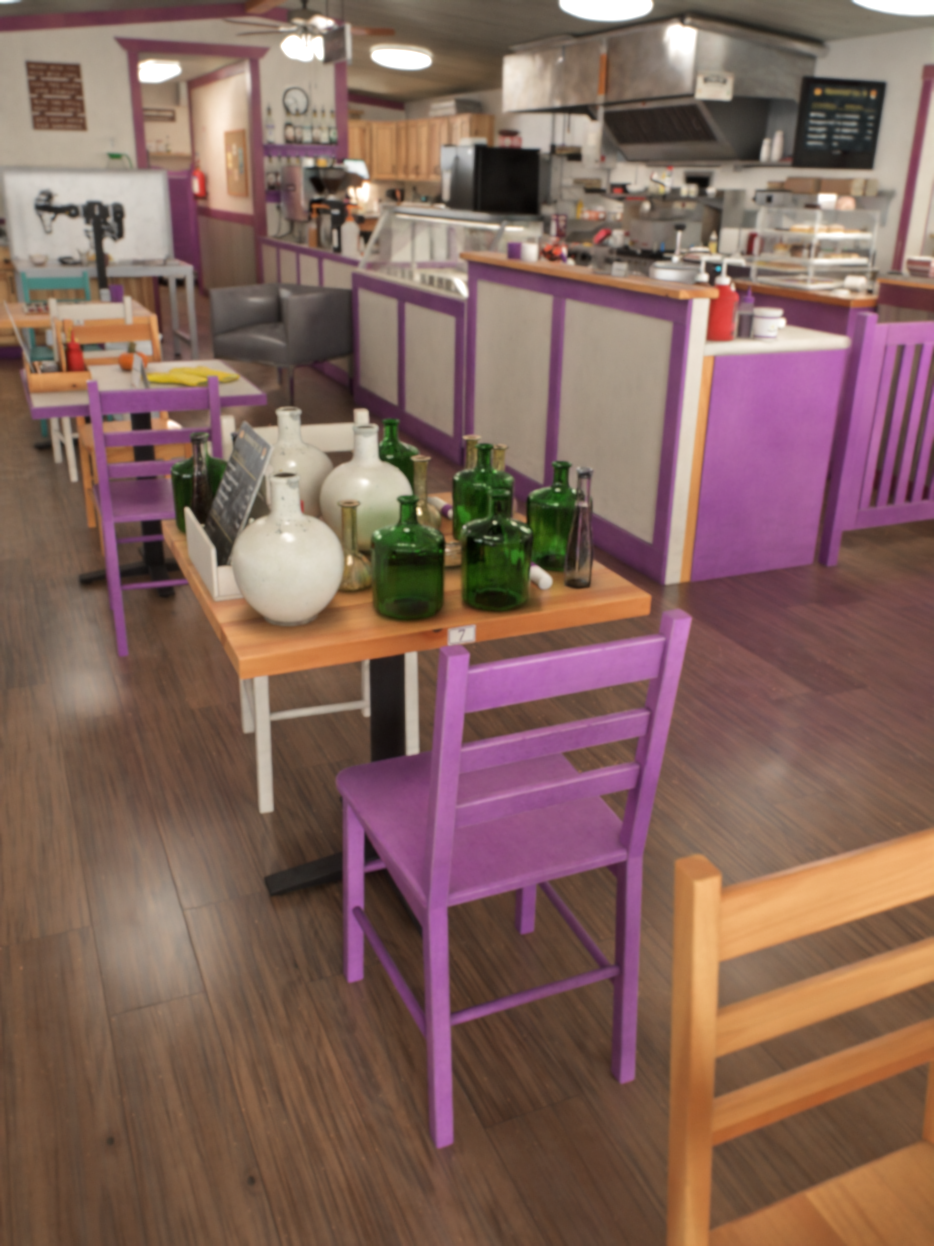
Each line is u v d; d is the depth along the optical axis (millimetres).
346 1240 1554
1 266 8342
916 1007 2016
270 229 9638
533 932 2196
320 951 2130
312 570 1703
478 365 5406
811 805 2664
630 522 4274
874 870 1032
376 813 1778
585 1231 1574
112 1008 1974
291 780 2727
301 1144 1706
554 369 4642
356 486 2034
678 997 982
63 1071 1834
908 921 2251
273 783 2712
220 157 11451
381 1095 1800
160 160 14203
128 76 8756
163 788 2680
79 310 5033
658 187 9214
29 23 8341
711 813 2622
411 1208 1604
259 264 9696
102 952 2115
